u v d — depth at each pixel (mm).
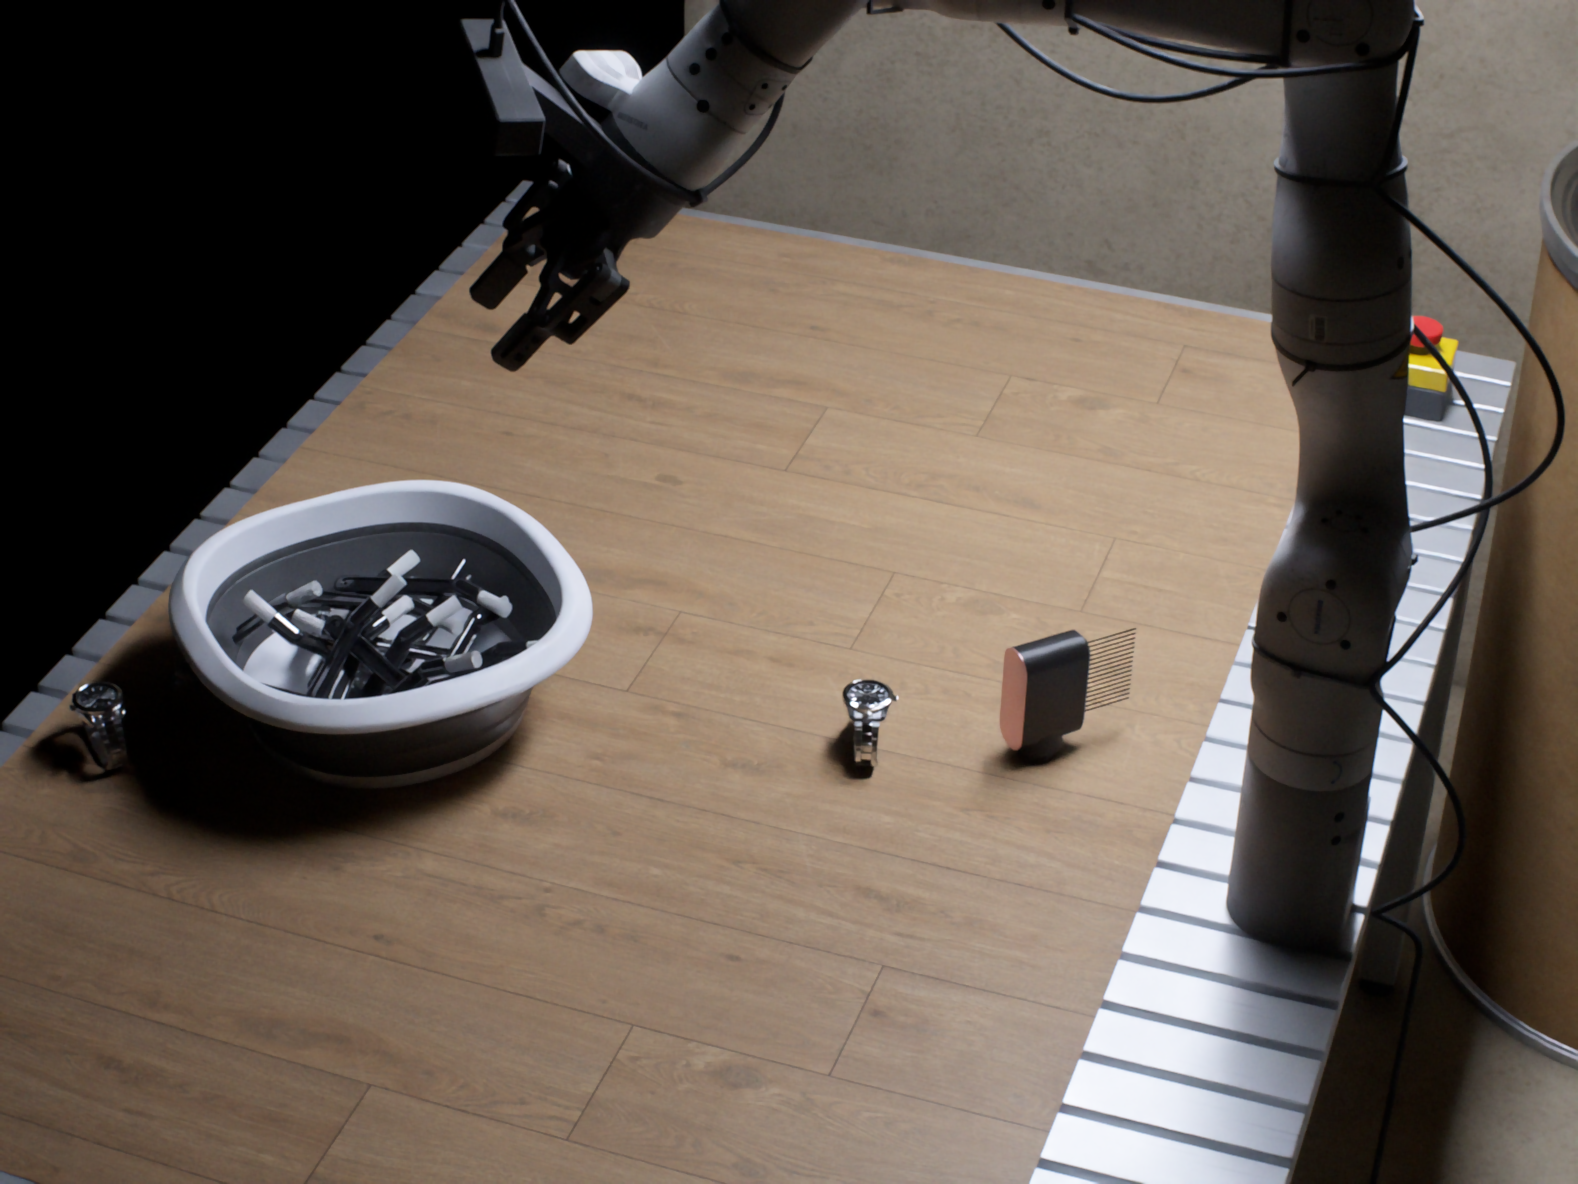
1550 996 3095
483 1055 1966
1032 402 2706
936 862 2145
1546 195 2841
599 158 1808
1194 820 2191
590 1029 1990
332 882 2116
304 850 2146
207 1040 1972
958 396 2713
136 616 2398
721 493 2566
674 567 2467
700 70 1778
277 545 2336
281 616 2255
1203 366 2768
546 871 2131
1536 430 2888
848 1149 1897
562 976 2035
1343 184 1781
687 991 2024
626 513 2537
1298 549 1906
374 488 2359
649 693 2316
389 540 2376
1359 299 1802
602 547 2491
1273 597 1924
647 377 2735
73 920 2074
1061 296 2881
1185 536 2518
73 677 2325
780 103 1855
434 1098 1930
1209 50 1714
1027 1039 1986
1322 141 1793
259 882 2114
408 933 2070
